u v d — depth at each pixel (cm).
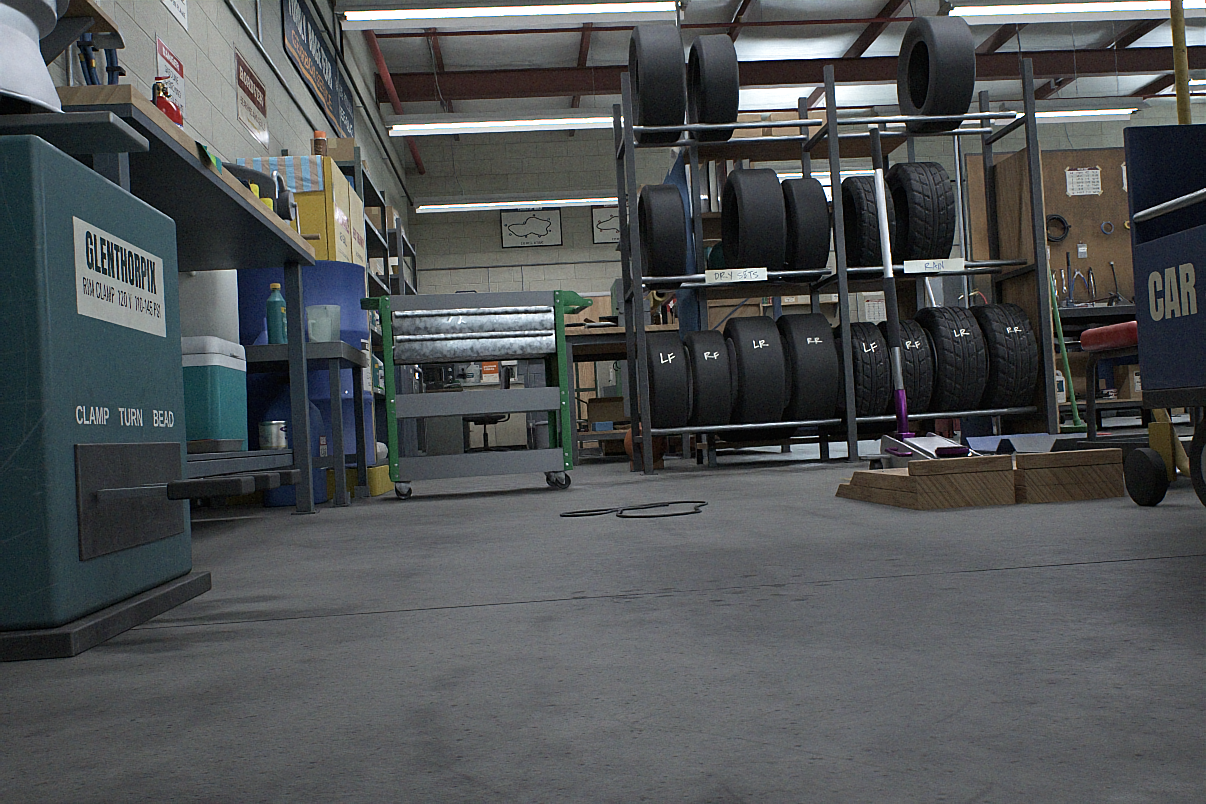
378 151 1173.6
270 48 655.1
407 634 127.7
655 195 535.4
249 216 297.2
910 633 111.2
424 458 426.6
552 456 436.5
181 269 375.4
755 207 530.2
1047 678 89.7
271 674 109.5
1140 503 230.3
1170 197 205.9
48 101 153.2
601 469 636.9
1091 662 94.3
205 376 322.7
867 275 556.2
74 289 136.7
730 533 222.9
